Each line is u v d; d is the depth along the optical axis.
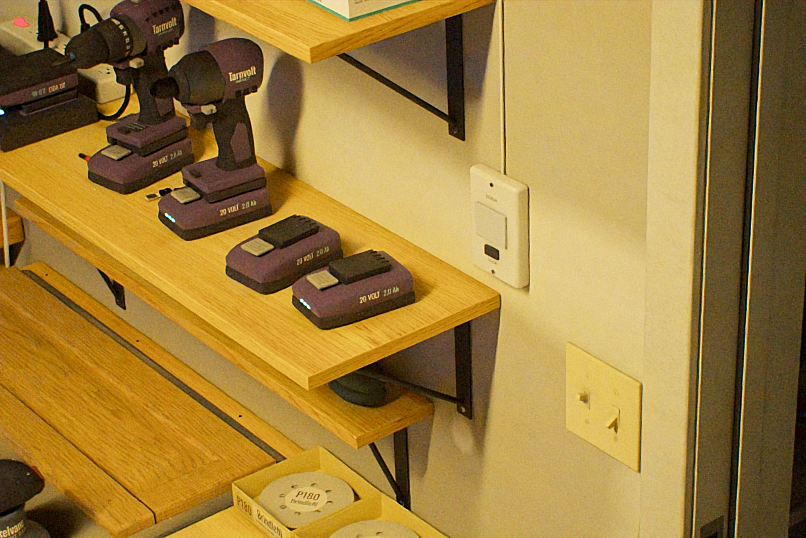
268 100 2.565
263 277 2.298
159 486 2.697
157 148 2.561
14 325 3.085
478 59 2.185
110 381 2.950
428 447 2.539
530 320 2.270
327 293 2.235
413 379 2.513
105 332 3.092
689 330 2.031
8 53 2.873
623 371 2.164
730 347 2.076
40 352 3.013
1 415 2.864
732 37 1.897
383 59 2.330
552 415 2.298
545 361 2.274
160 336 3.053
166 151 2.572
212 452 2.764
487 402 2.397
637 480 2.210
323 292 2.239
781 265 2.078
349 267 2.258
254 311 2.281
